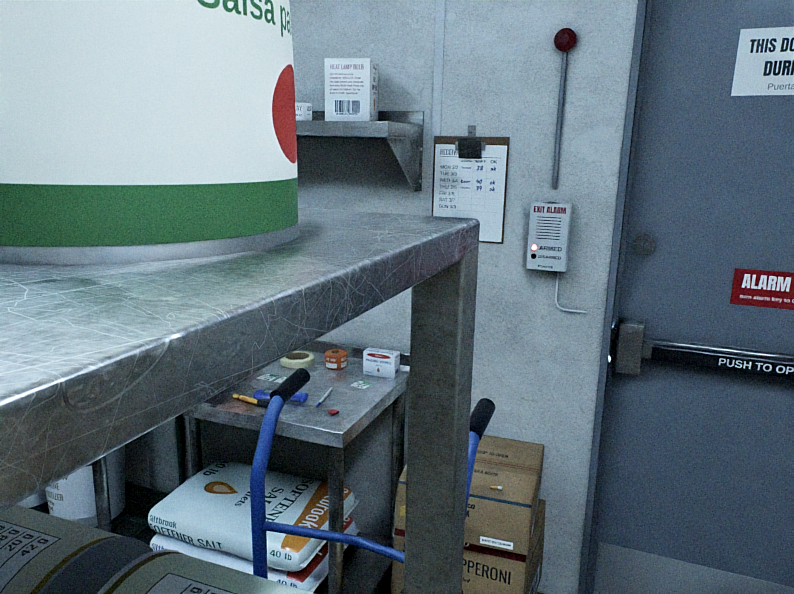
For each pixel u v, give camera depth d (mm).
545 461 2020
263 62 242
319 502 2071
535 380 1975
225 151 232
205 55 220
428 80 1901
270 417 1098
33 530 504
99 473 2015
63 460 116
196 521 1987
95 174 210
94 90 205
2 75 199
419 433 389
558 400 1962
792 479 1829
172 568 463
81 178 209
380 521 2302
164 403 139
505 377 2009
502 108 1839
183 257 228
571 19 1724
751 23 1636
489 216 1912
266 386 1897
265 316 173
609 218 1795
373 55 1947
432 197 1965
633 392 1940
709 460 1901
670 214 1798
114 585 445
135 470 2711
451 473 387
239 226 243
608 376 1938
